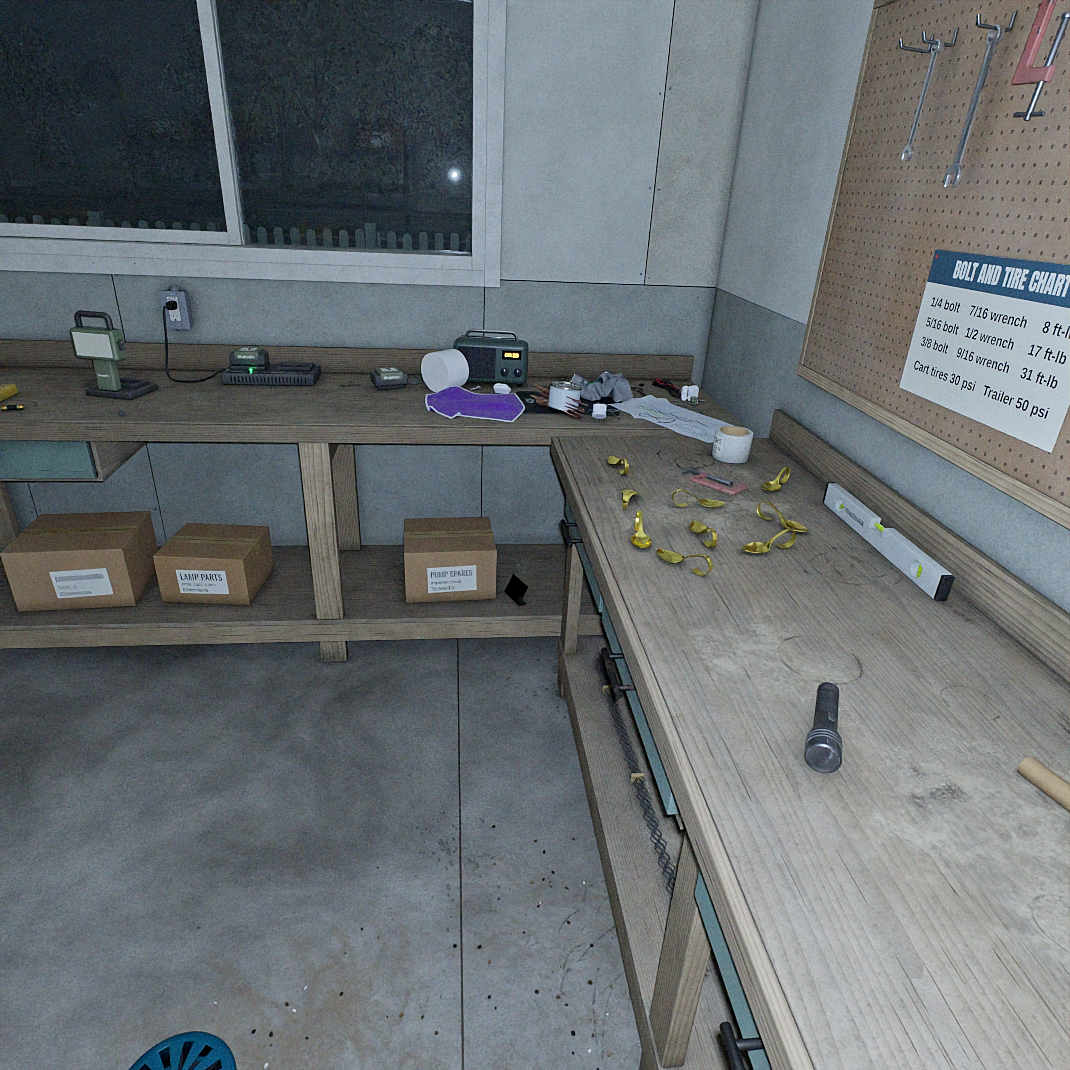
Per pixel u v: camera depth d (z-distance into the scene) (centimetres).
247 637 239.2
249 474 273.9
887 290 153.4
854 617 124.1
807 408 194.0
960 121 131.2
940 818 84.5
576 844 184.1
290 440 204.5
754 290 227.7
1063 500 109.4
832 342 175.8
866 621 123.1
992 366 123.3
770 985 65.8
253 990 147.7
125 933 157.3
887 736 97.0
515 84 226.4
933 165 138.6
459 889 170.9
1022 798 87.9
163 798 191.2
